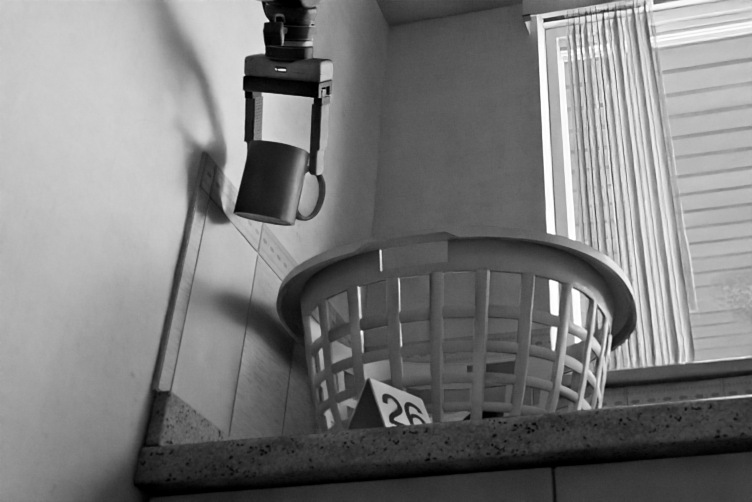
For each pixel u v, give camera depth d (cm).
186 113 126.9
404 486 99.1
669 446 93.3
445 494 97.6
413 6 219.6
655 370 159.0
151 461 104.2
